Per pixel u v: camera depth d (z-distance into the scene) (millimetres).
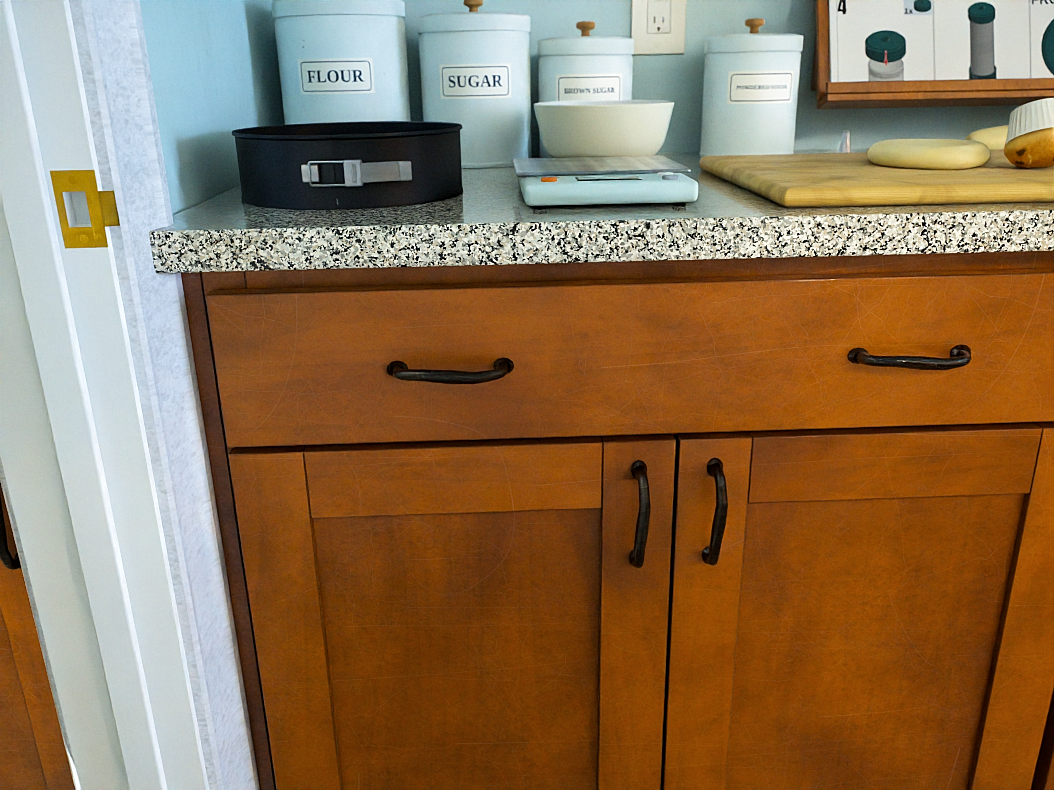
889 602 932
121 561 792
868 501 889
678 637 927
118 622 805
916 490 879
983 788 1015
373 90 1140
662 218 765
